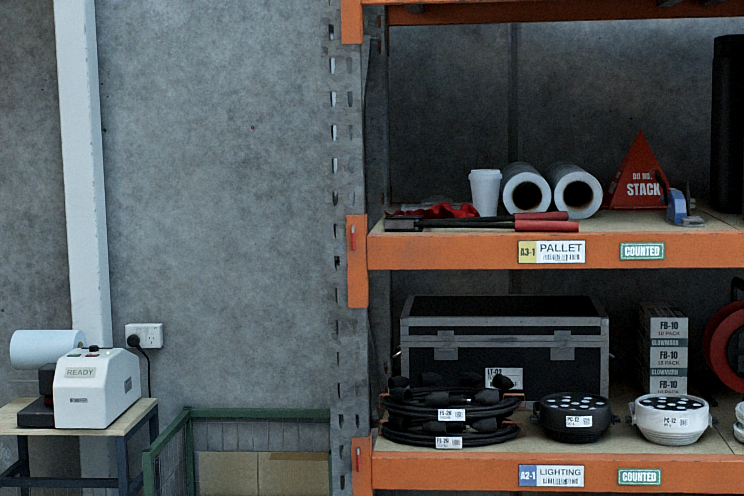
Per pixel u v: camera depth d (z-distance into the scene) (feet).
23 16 11.576
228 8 11.366
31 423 10.527
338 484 8.803
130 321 11.924
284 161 11.529
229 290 11.775
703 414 8.834
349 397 8.696
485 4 10.705
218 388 11.936
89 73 11.233
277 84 11.426
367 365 8.692
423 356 9.988
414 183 11.434
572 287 11.430
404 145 11.390
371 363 10.065
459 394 9.521
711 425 8.980
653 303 10.571
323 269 11.648
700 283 11.302
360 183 8.456
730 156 9.430
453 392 9.506
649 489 8.573
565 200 10.230
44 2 11.535
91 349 10.789
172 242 11.761
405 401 9.034
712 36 10.959
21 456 11.728
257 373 11.872
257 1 11.328
